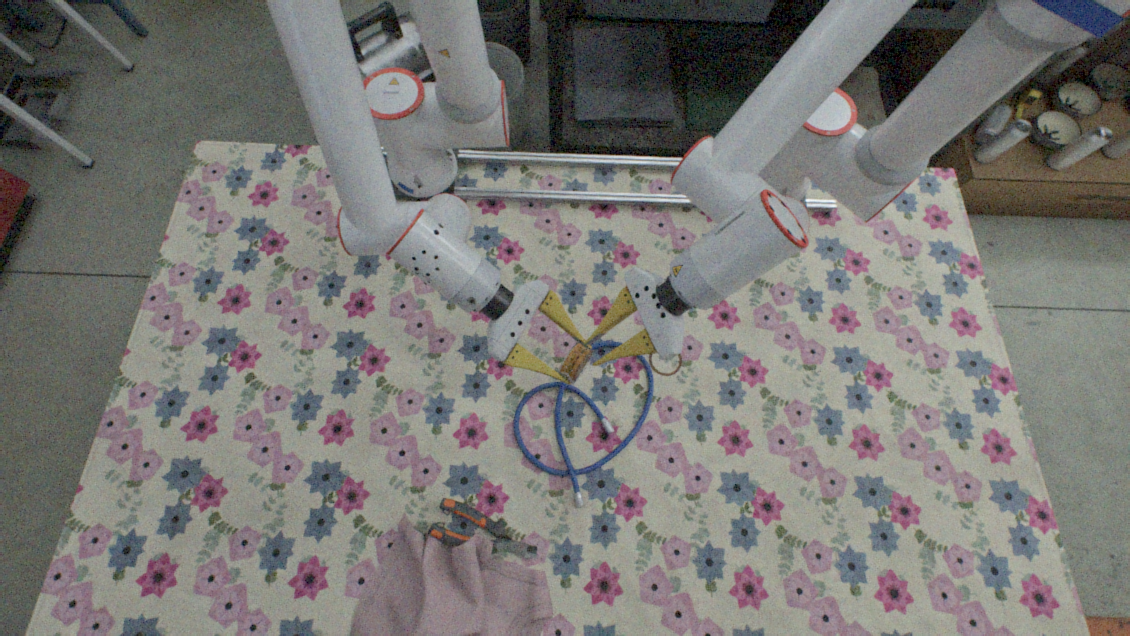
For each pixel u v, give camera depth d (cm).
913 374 92.9
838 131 82.0
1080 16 46.7
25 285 169.3
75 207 179.9
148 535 80.5
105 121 192.8
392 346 92.2
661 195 102.5
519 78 177.8
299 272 96.8
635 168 106.7
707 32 195.9
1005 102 177.6
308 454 85.3
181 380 89.1
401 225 68.2
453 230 64.2
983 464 87.7
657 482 85.2
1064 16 47.5
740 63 189.3
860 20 51.4
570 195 102.3
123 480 83.2
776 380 91.9
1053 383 166.9
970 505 85.3
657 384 91.0
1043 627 79.4
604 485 84.8
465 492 83.9
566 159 104.9
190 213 100.5
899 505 85.0
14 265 171.7
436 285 62.8
